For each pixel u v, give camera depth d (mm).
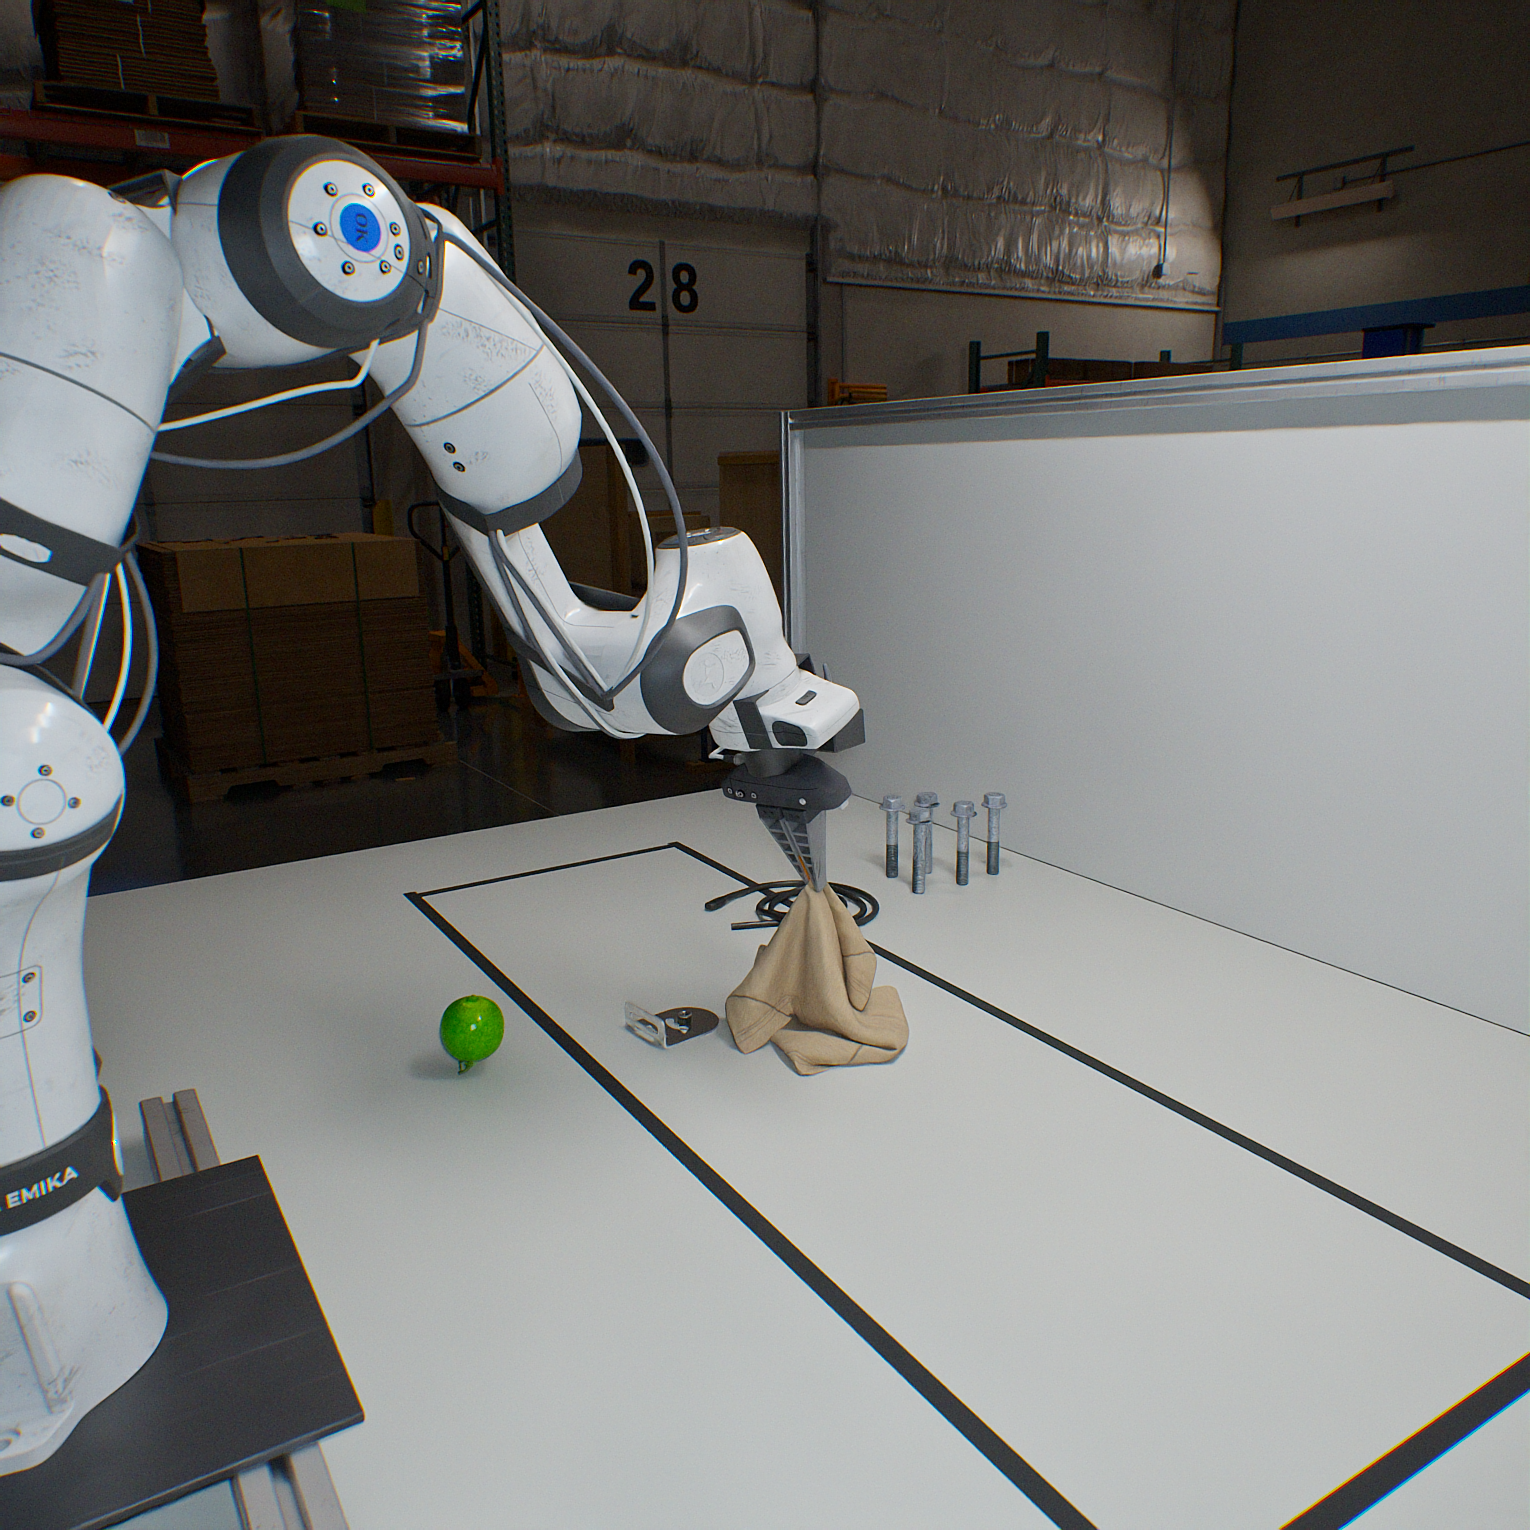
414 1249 839
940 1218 862
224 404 7947
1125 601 1444
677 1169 929
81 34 6071
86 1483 590
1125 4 11311
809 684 1025
